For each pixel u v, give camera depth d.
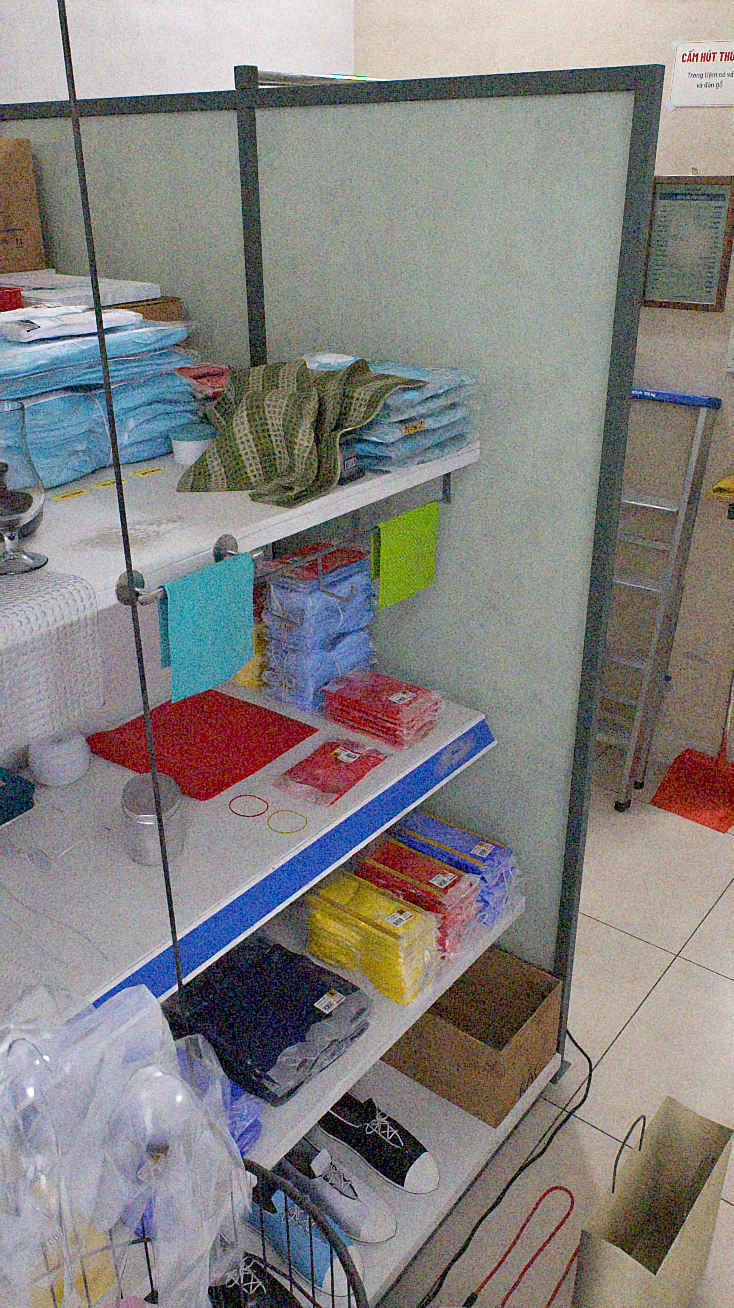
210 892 1.510
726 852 3.034
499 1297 1.861
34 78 2.473
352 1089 2.105
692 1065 2.329
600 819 3.191
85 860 1.582
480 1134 2.005
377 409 1.531
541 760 2.015
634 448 3.159
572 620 1.859
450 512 1.944
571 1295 1.863
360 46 3.260
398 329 1.874
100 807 1.711
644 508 3.018
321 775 1.776
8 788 1.682
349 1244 1.758
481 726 1.970
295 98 1.818
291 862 1.591
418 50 3.145
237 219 2.016
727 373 2.910
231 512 1.432
